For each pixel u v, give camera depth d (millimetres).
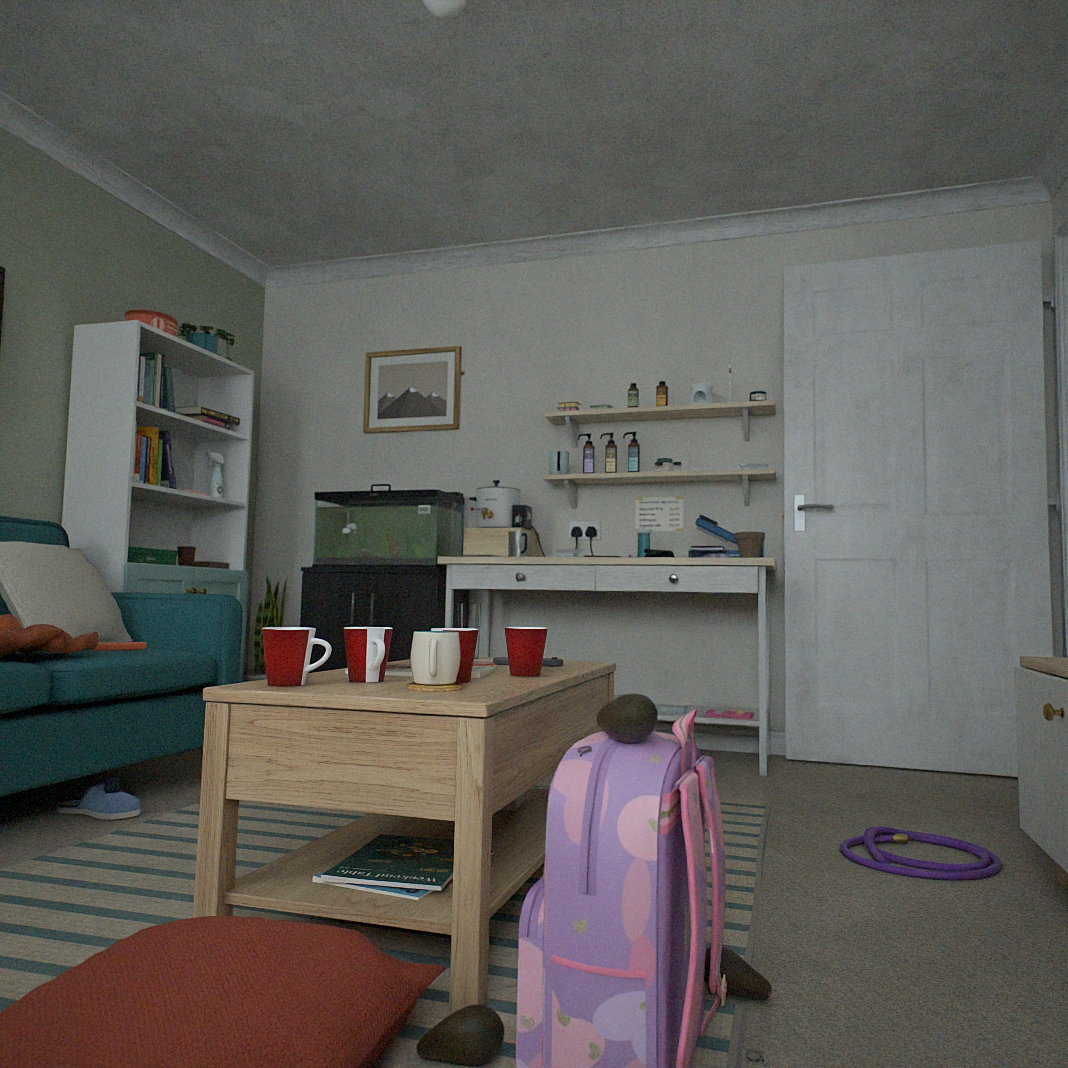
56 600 2493
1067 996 1350
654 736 1133
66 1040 891
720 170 3261
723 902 1180
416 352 4058
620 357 3787
